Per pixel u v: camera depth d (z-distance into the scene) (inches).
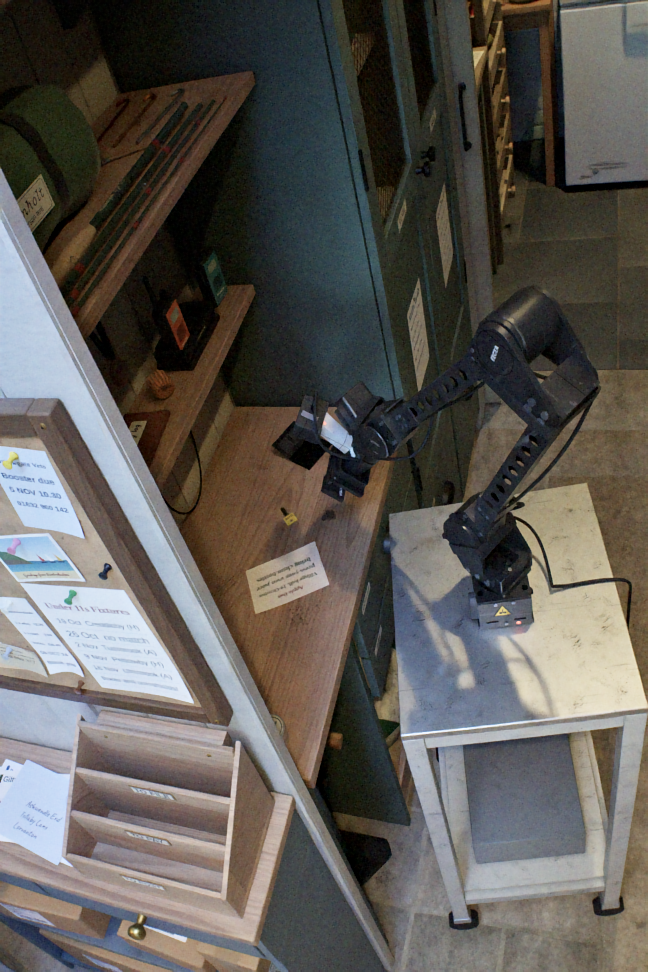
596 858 64.24
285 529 61.73
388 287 61.65
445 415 85.56
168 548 31.48
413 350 71.58
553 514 54.50
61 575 33.93
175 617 34.27
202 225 60.93
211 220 60.39
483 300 103.18
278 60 50.49
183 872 43.82
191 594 33.44
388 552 62.87
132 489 29.20
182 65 52.42
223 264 62.94
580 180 144.33
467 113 87.16
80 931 61.44
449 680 48.22
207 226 60.87
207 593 34.53
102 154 47.69
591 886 63.41
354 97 52.17
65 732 49.28
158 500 30.49
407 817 77.36
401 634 51.17
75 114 40.89
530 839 62.85
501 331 33.41
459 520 46.52
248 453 68.66
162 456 51.64
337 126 52.52
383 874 76.13
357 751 69.78
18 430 27.11
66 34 48.89
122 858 45.19
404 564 54.79
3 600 37.23
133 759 45.46
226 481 67.00
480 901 65.49
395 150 64.22
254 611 57.21
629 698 44.70
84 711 45.88
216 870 43.19
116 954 65.36
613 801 53.48
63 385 26.18
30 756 51.83
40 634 38.70
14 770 51.18
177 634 34.48
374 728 65.80
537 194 149.13
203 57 51.66
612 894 64.38
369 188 56.00
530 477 104.24
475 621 50.47
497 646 48.94
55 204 39.12
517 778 66.31
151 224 40.28
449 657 49.24
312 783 48.32
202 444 67.68
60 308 24.71
